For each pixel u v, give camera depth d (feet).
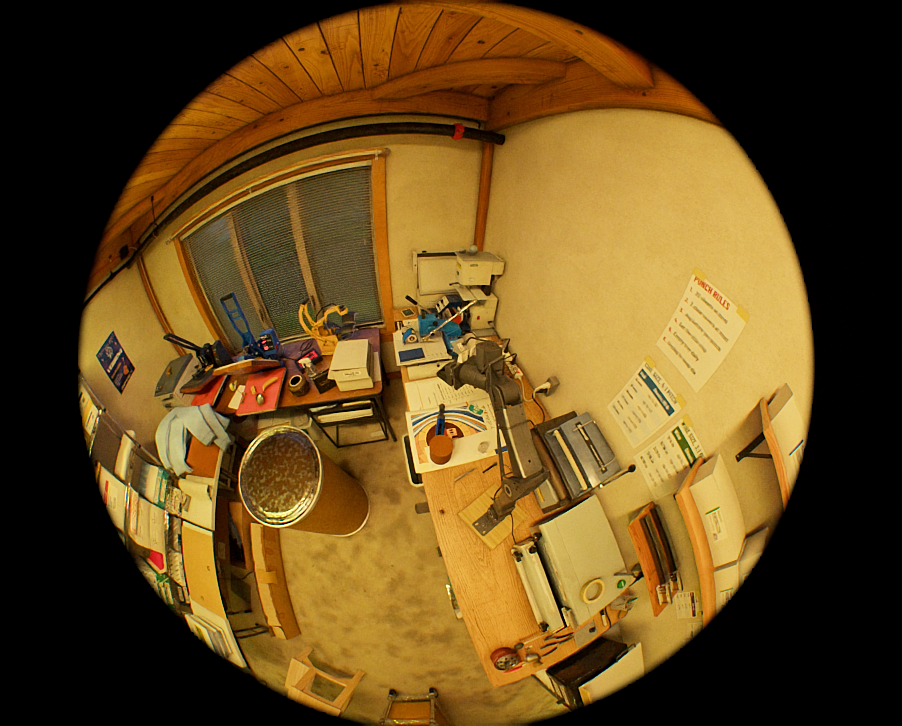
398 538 4.162
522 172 2.685
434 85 1.377
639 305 1.622
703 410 0.933
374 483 5.191
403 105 1.969
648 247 1.282
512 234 3.669
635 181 1.026
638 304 1.632
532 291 3.554
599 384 2.406
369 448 5.942
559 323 3.044
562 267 2.682
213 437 2.608
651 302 1.458
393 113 2.123
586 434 2.380
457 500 2.557
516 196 3.130
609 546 1.437
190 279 2.646
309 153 2.326
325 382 4.213
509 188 3.226
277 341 4.103
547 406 3.651
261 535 2.793
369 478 5.277
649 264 1.347
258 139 1.316
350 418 5.029
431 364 4.106
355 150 2.643
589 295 2.329
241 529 2.499
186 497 1.551
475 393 3.908
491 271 4.198
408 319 5.520
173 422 1.742
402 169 3.333
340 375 3.892
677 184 0.581
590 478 2.016
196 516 1.456
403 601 2.879
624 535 1.645
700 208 0.488
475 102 2.083
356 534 4.077
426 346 4.116
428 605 2.849
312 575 2.908
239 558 2.152
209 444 2.488
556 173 2.028
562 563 1.427
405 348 4.048
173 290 2.414
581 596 1.024
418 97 1.857
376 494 4.970
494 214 4.069
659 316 1.396
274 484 2.338
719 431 0.709
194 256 2.498
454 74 1.034
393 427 6.531
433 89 1.521
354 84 1.124
